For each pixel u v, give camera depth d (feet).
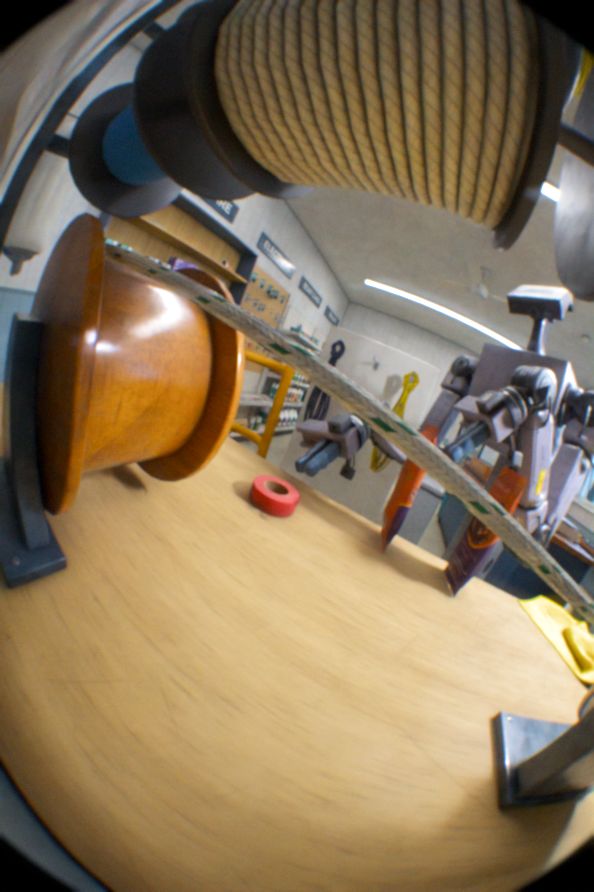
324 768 0.315
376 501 5.007
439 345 16.175
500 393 1.132
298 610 0.758
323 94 0.293
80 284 0.328
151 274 0.413
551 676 0.561
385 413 0.315
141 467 1.000
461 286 7.471
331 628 0.728
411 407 4.583
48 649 0.294
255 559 0.909
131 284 0.513
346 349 4.973
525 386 1.088
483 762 0.287
